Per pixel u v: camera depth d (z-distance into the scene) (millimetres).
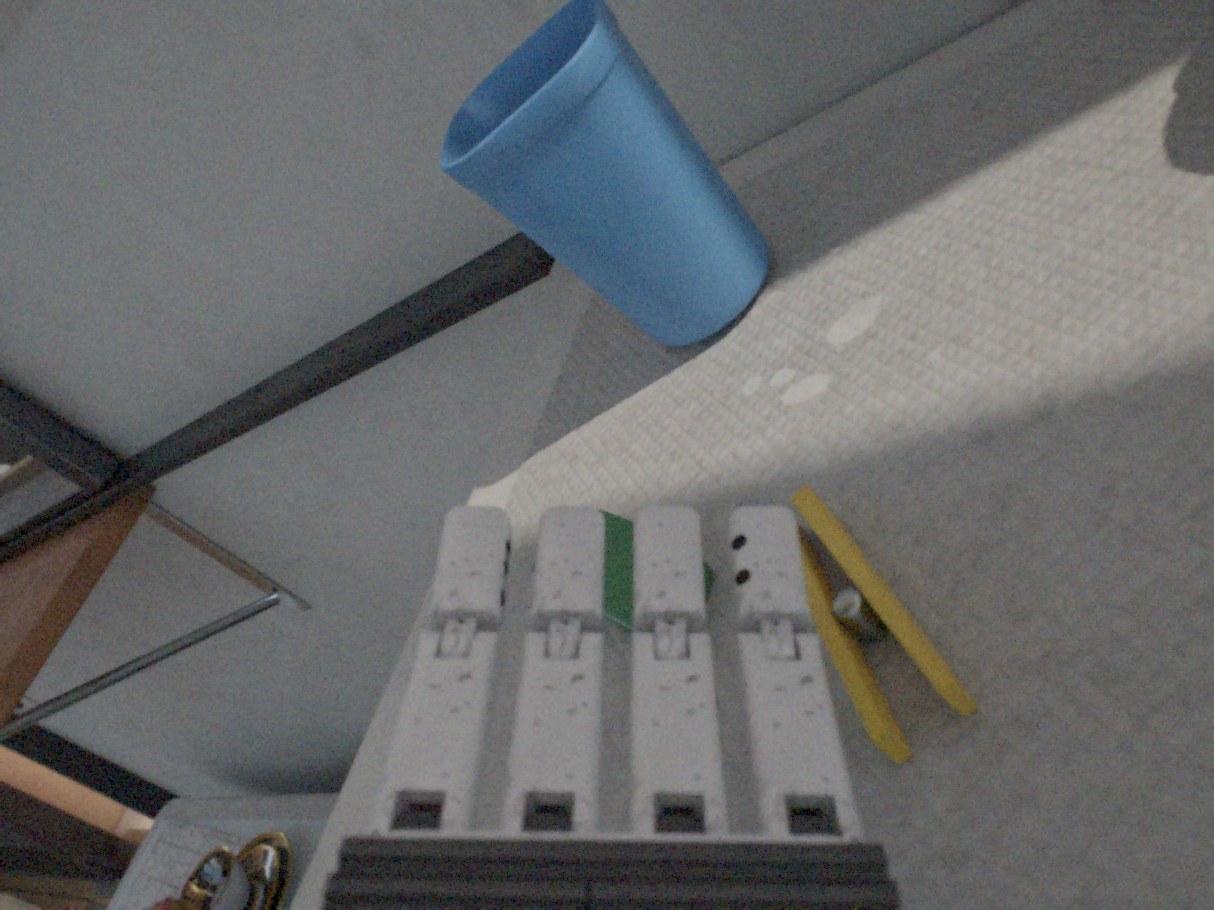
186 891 1186
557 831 158
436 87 453
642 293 327
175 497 854
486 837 145
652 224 311
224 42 466
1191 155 246
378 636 967
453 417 649
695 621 199
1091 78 291
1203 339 212
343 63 457
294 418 703
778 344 317
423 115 467
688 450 315
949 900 177
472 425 650
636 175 301
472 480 701
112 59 493
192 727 1411
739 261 328
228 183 538
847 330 297
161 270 614
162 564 978
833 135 379
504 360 589
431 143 479
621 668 273
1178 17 282
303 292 592
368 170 503
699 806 163
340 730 1231
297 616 985
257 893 1177
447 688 181
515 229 506
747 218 336
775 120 418
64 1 473
